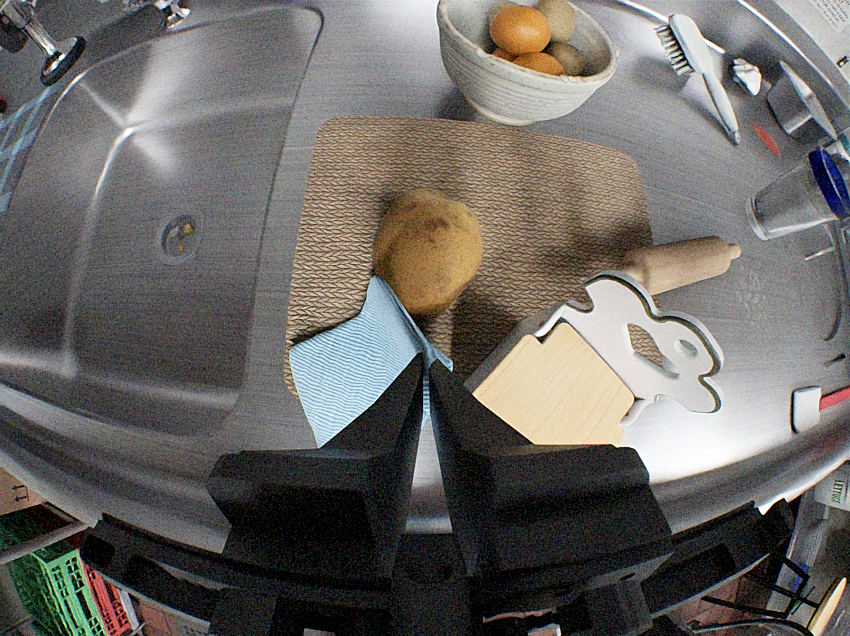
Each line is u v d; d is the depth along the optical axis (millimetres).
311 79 296
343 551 51
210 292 471
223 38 353
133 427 236
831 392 290
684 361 125
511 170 286
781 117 352
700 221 302
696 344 111
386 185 276
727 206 311
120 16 311
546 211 282
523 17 195
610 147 305
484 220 277
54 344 390
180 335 457
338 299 260
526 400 182
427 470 249
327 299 259
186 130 509
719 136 332
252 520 51
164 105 466
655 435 263
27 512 616
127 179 489
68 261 419
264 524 51
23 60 231
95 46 306
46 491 153
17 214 272
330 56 303
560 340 187
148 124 497
